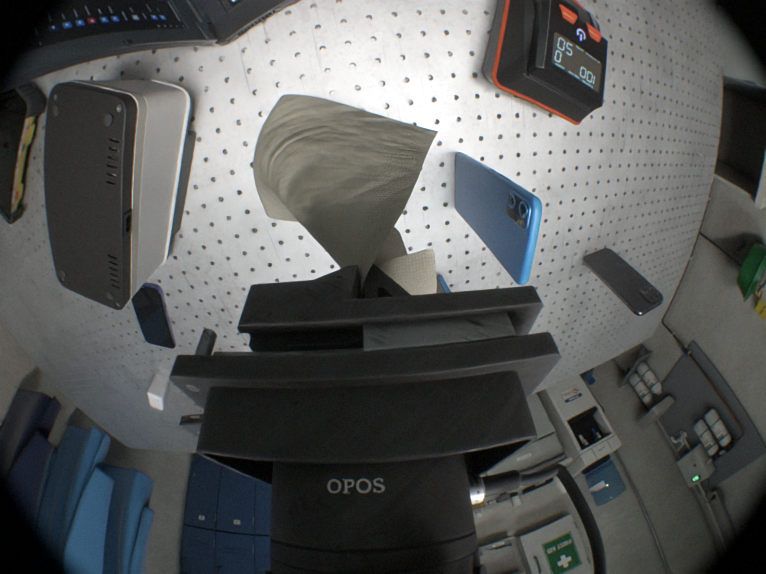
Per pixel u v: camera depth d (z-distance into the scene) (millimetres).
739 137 507
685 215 407
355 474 52
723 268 840
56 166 119
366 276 120
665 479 1073
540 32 165
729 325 813
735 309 766
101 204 153
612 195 358
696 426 946
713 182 789
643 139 302
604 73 182
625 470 1281
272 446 53
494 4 197
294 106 227
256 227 317
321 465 54
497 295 78
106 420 541
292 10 185
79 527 286
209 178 272
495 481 78
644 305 305
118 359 404
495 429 55
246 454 52
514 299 77
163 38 110
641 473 1213
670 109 267
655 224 408
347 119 219
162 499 1102
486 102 269
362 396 63
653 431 1407
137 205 182
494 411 58
